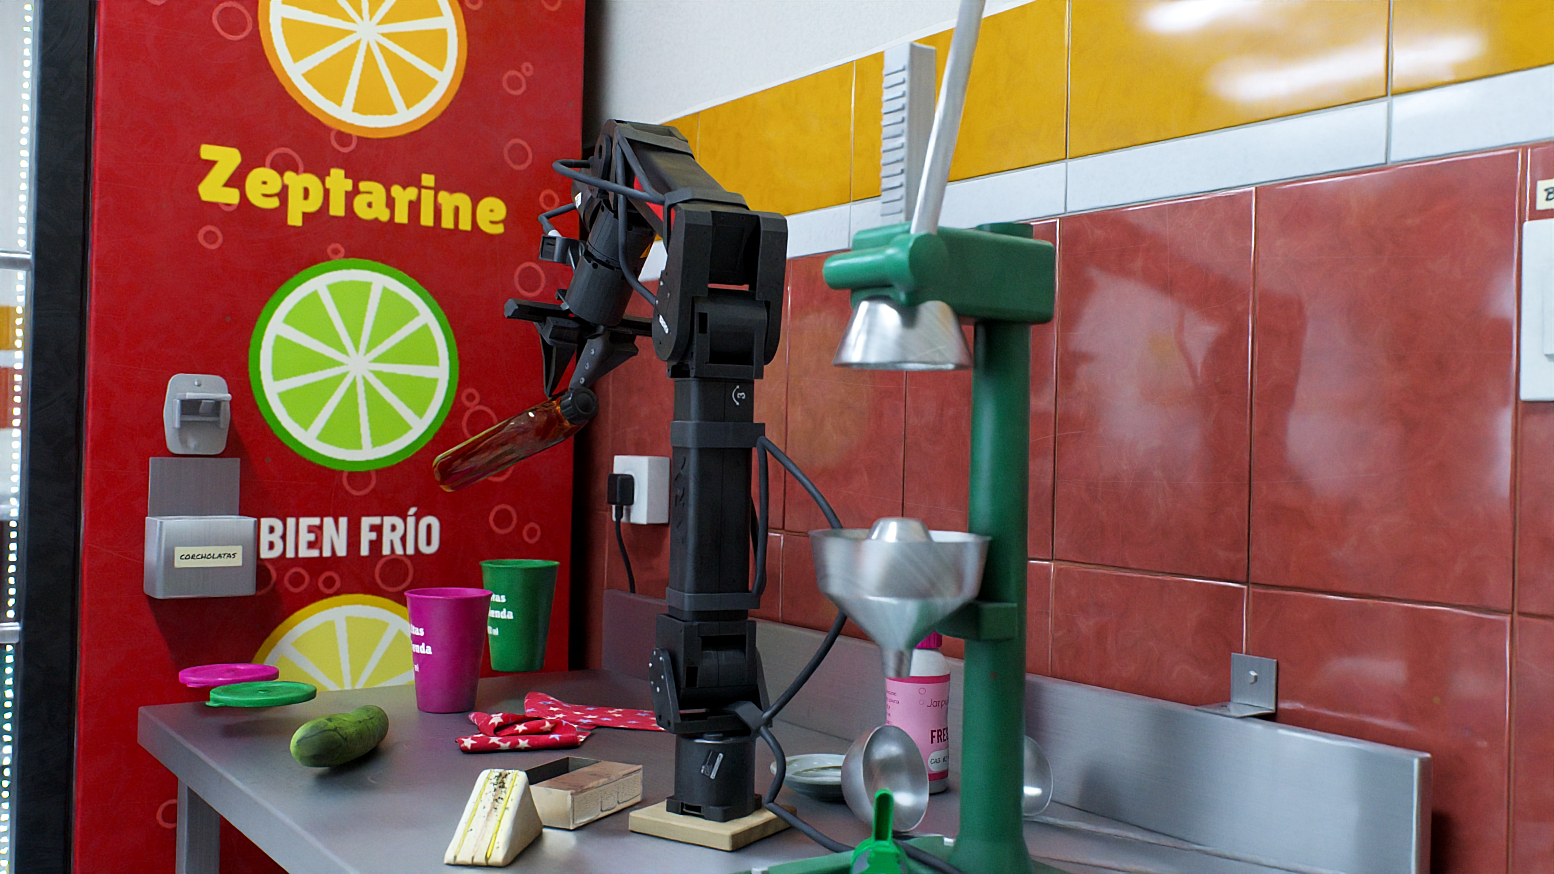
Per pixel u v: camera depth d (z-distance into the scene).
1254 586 1.084
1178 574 1.142
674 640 1.070
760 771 1.265
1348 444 1.021
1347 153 1.027
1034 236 1.279
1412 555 0.979
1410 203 0.987
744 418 1.078
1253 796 1.022
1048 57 1.270
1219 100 1.119
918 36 1.417
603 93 1.965
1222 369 1.110
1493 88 0.941
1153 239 1.169
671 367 1.100
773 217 1.077
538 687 1.662
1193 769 1.065
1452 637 0.955
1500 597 0.929
